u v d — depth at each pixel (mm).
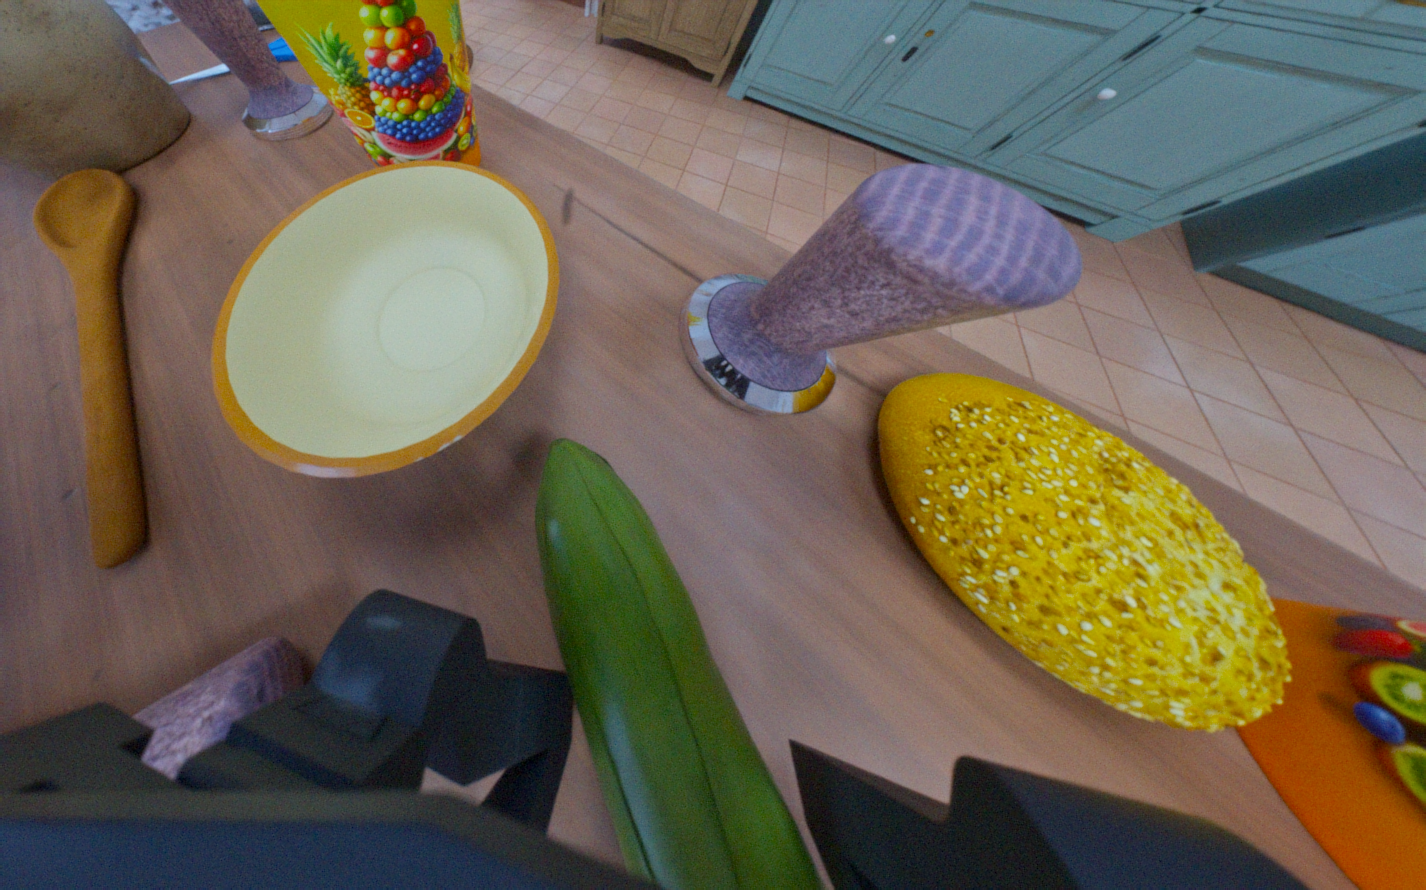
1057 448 89
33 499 114
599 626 69
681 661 67
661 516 108
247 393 90
